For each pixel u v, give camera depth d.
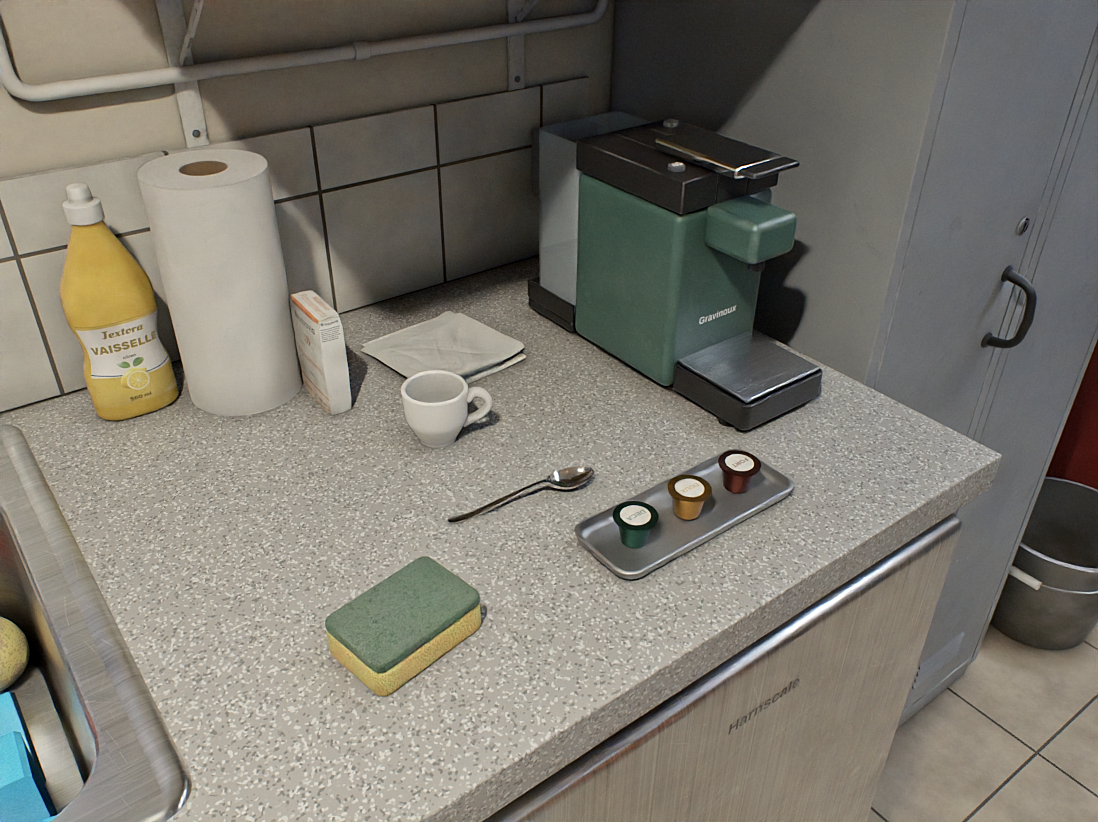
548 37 1.106
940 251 0.988
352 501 0.799
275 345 0.894
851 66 0.906
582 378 0.975
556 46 1.119
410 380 0.861
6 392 0.903
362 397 0.939
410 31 0.997
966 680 1.799
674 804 0.766
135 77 0.839
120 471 0.832
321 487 0.815
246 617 0.684
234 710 0.615
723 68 1.035
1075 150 1.074
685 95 1.094
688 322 0.914
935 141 0.887
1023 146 0.994
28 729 0.804
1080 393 1.973
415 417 0.838
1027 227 1.078
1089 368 1.940
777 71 0.978
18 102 0.809
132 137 0.877
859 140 0.925
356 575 0.722
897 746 1.671
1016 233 1.074
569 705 0.620
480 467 0.842
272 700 0.622
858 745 0.994
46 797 0.700
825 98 0.941
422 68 1.025
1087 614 1.789
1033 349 1.264
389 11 0.973
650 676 0.643
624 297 0.945
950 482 0.830
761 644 0.752
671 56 1.092
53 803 0.746
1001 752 1.664
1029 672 1.818
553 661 0.652
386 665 0.608
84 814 0.549
